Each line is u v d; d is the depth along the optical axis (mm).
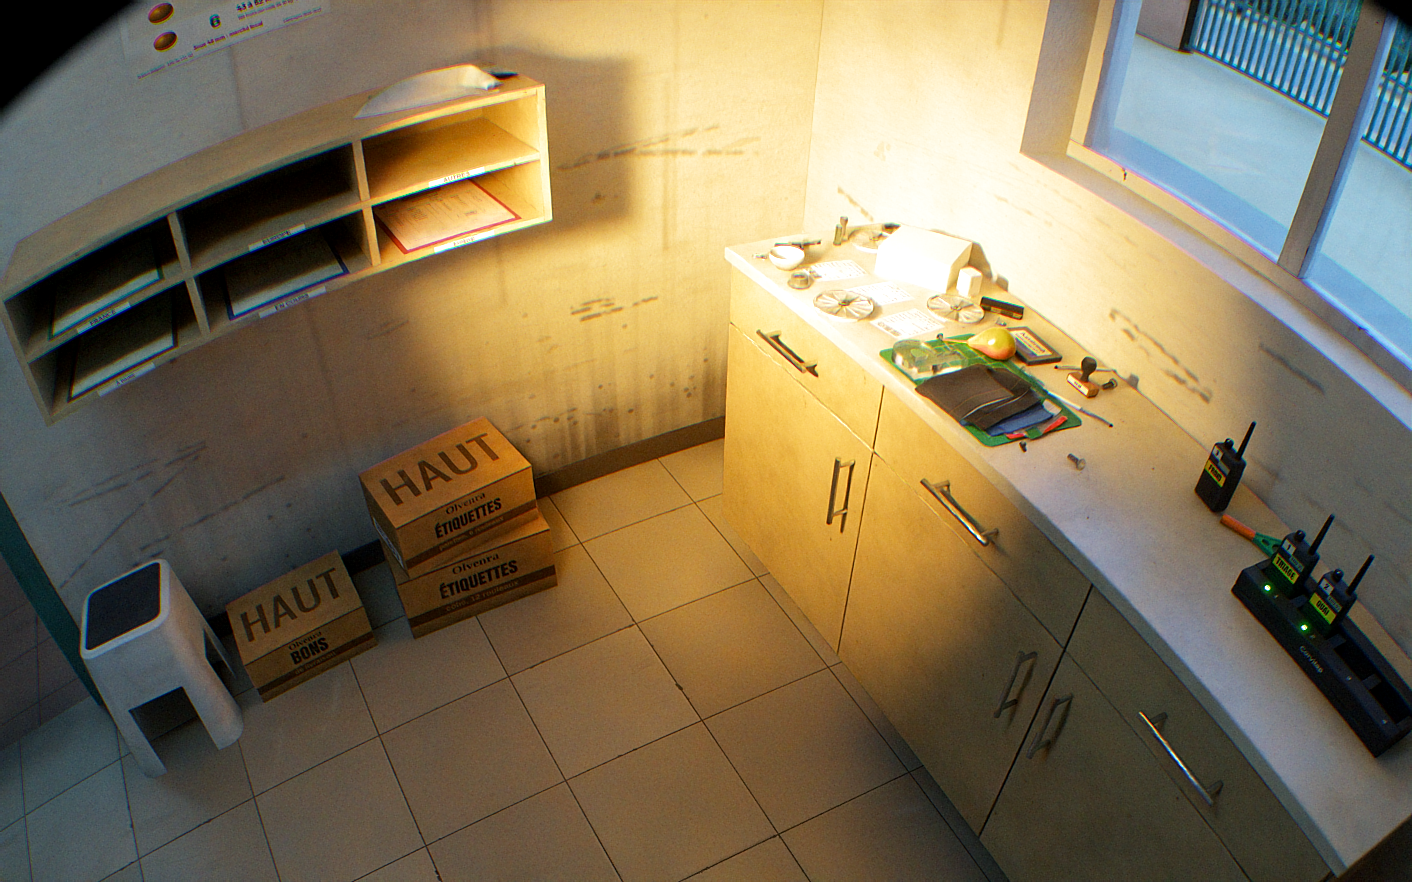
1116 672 1383
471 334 1981
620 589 2387
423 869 2011
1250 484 1434
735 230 2067
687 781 2137
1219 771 1271
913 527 1684
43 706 2179
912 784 2162
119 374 1261
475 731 2174
